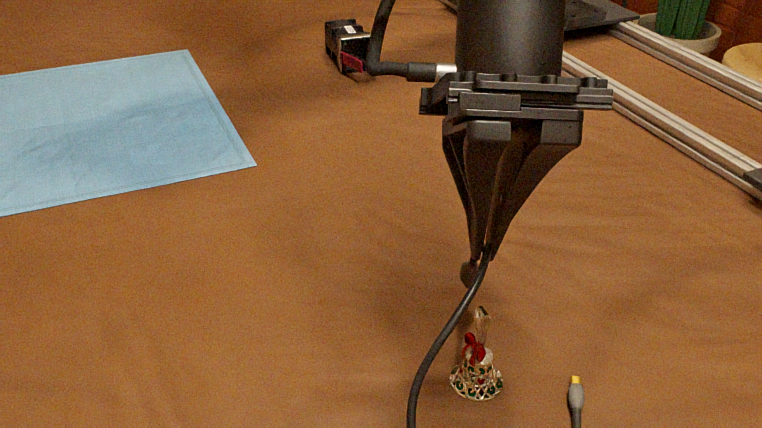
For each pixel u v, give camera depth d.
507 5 0.356
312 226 0.585
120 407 0.427
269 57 0.883
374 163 0.670
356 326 0.487
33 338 0.474
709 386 0.446
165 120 0.737
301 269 0.538
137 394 0.436
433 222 0.591
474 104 0.337
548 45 0.362
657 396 0.439
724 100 0.794
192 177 0.644
